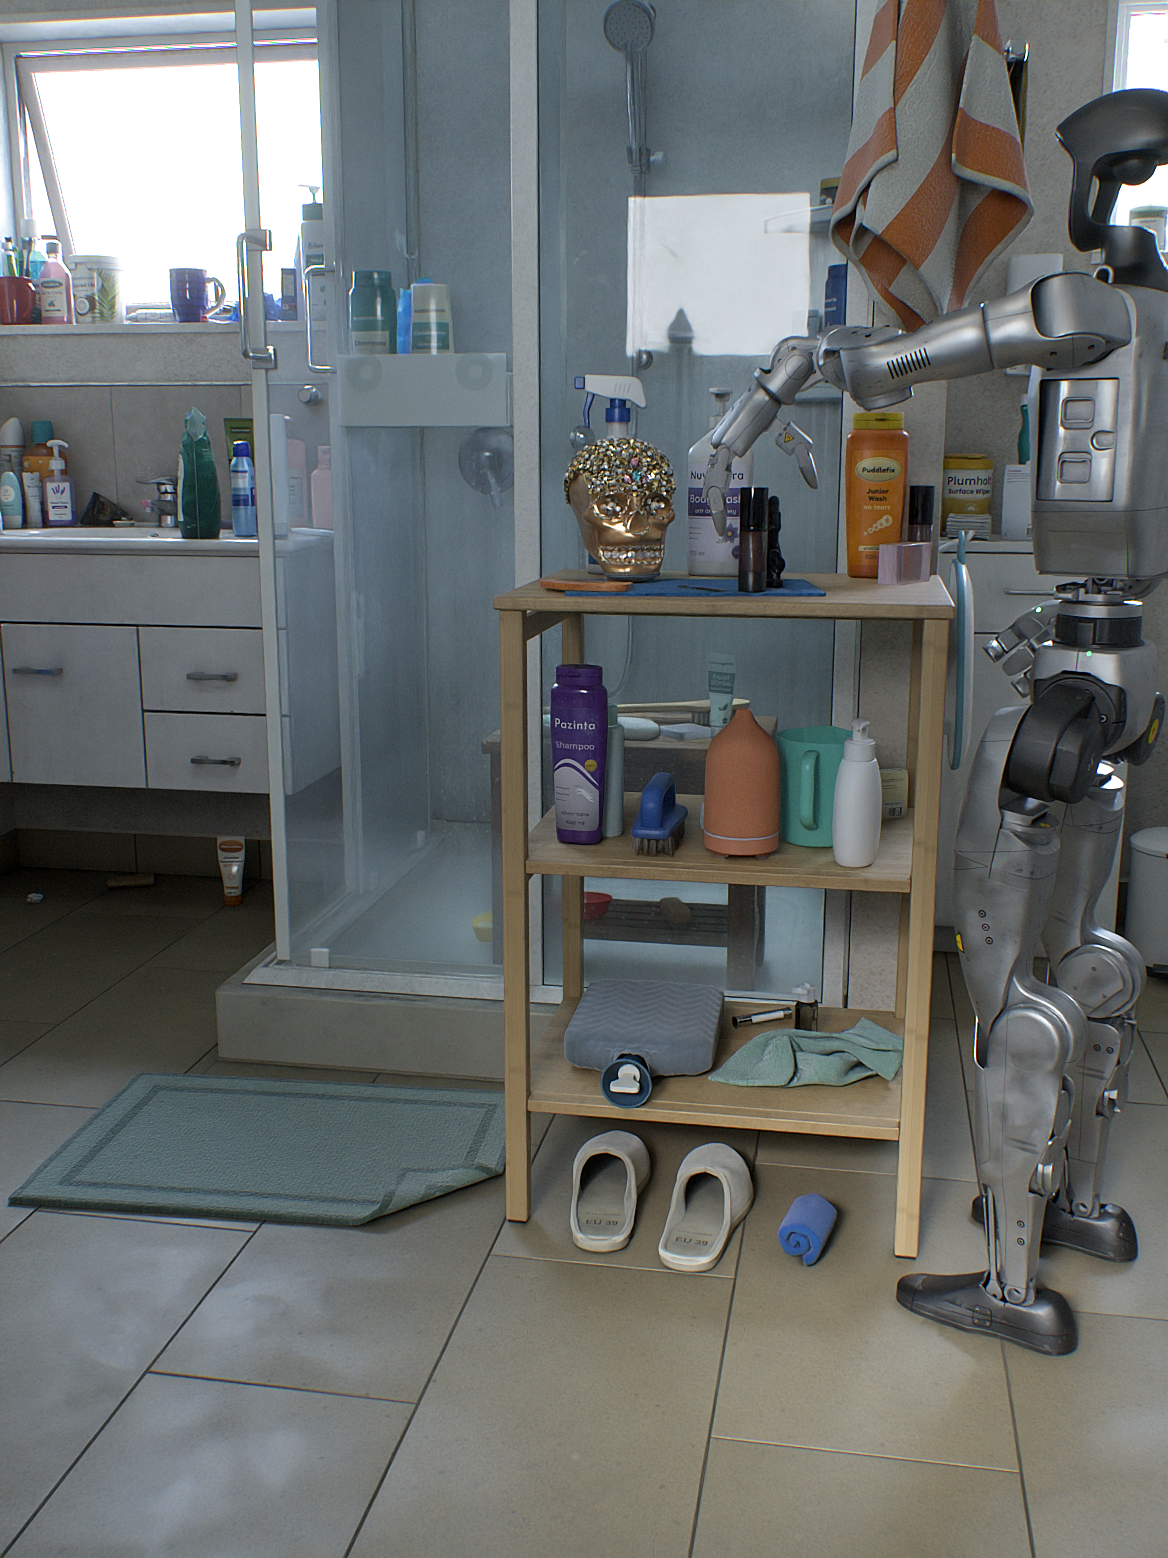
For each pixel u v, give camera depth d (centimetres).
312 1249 187.8
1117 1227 184.8
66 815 353.4
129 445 331.1
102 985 279.3
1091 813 175.4
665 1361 164.9
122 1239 190.1
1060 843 178.2
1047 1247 188.4
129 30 321.6
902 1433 152.9
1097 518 153.0
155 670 289.8
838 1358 165.5
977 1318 169.6
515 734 180.6
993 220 203.3
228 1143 214.8
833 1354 166.2
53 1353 166.3
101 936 307.0
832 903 227.3
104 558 286.9
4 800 351.4
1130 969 178.4
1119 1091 182.5
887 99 188.7
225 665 287.0
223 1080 235.5
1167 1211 197.2
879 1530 139.2
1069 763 152.4
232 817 345.9
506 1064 189.7
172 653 288.4
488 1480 145.9
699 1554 136.2
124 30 321.6
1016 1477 146.4
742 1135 218.8
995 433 299.5
